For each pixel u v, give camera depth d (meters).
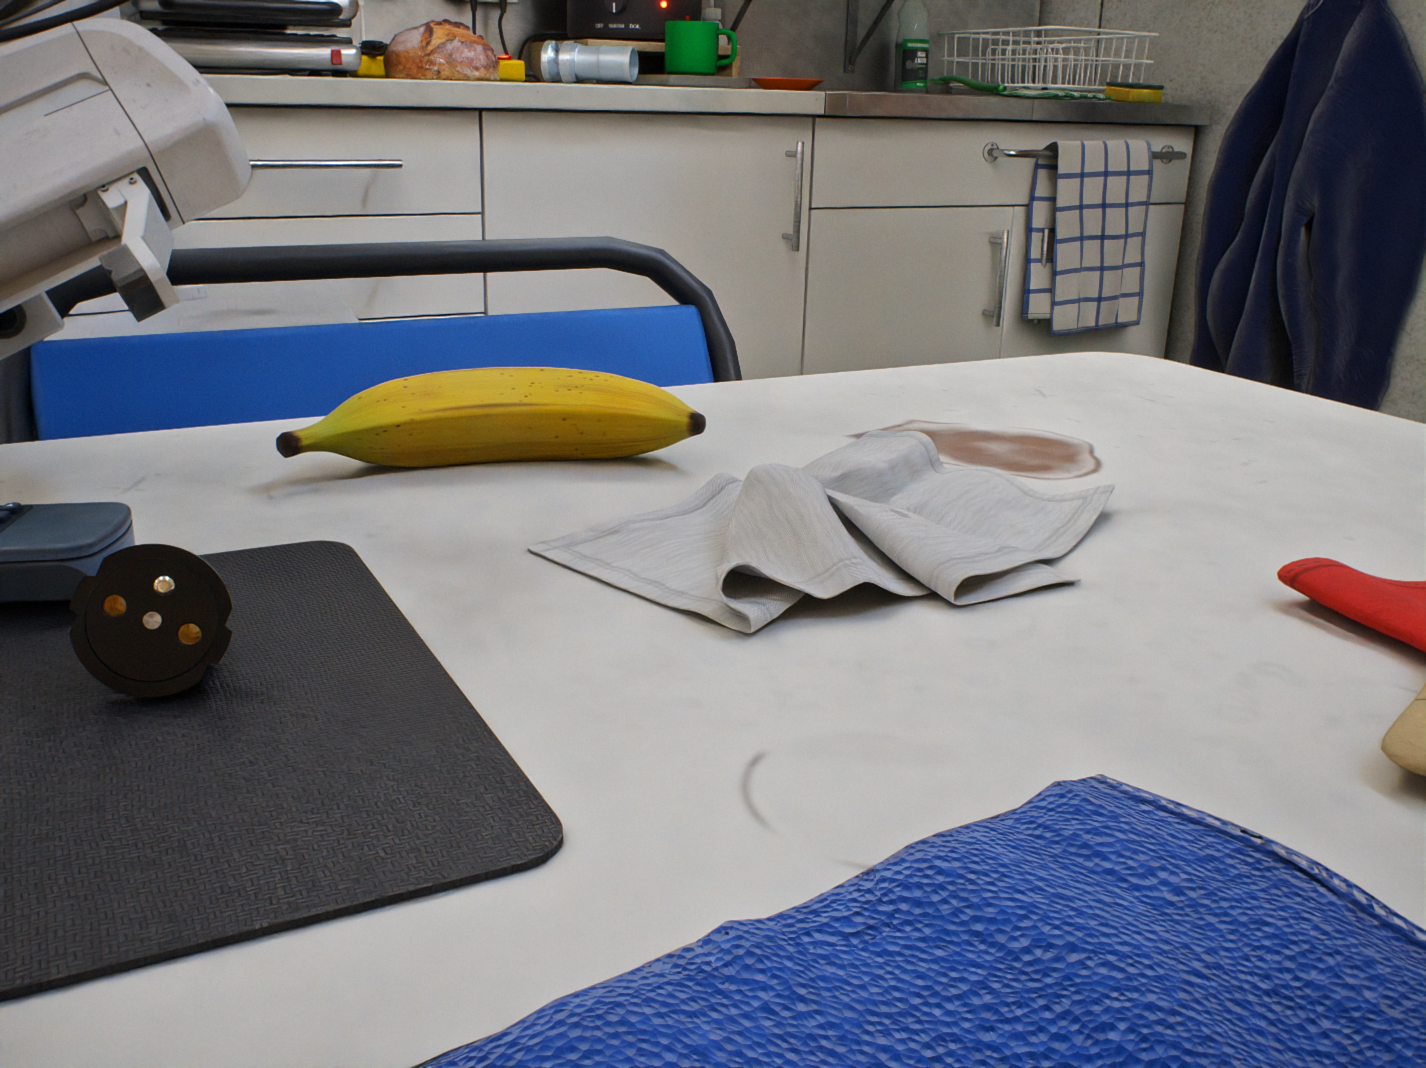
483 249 0.803
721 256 2.051
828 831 0.280
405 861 0.261
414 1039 0.215
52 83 0.442
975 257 2.284
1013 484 0.520
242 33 1.736
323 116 1.713
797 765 0.307
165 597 0.323
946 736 0.323
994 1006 0.221
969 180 2.229
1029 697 0.346
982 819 0.281
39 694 0.326
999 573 0.423
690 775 0.301
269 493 0.499
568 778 0.299
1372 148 2.088
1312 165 2.104
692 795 0.293
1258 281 2.207
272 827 0.271
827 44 2.561
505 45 2.216
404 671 0.345
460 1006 0.223
